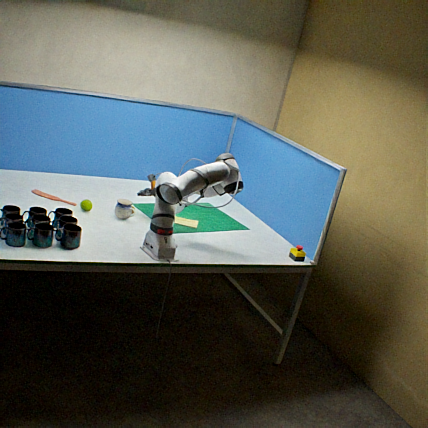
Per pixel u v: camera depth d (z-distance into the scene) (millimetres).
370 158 3421
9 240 2385
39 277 3652
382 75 3338
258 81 4122
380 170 3340
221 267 2817
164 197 2585
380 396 3202
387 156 3290
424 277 2985
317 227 3110
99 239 2720
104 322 3336
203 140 3944
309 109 3991
